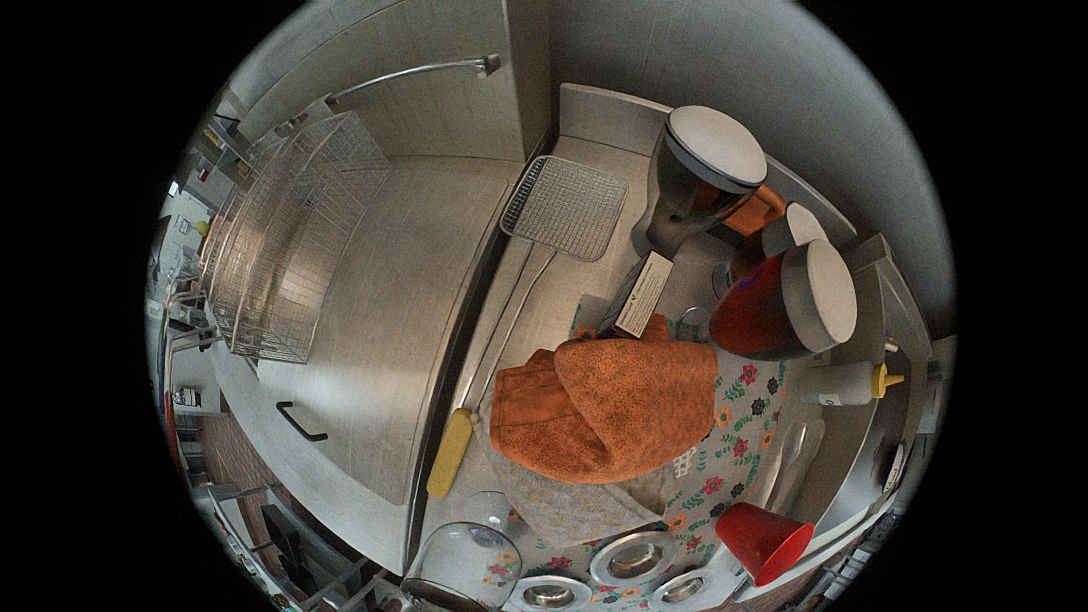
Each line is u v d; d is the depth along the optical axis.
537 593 0.206
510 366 0.279
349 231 0.303
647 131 0.289
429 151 0.319
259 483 0.896
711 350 0.244
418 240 0.293
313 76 0.116
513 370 0.247
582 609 0.195
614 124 0.297
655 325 0.262
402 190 0.313
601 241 0.300
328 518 0.210
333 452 0.236
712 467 0.246
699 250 0.305
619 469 0.155
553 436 0.190
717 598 0.175
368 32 0.084
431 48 0.133
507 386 0.232
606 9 0.159
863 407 0.166
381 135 0.280
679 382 0.208
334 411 0.249
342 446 0.239
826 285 0.084
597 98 0.258
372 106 0.213
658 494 0.203
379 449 0.241
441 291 0.279
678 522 0.231
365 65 0.135
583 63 0.285
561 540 0.180
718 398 0.265
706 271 0.299
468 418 0.248
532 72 0.200
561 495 0.182
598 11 0.167
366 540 0.208
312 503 0.214
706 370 0.230
